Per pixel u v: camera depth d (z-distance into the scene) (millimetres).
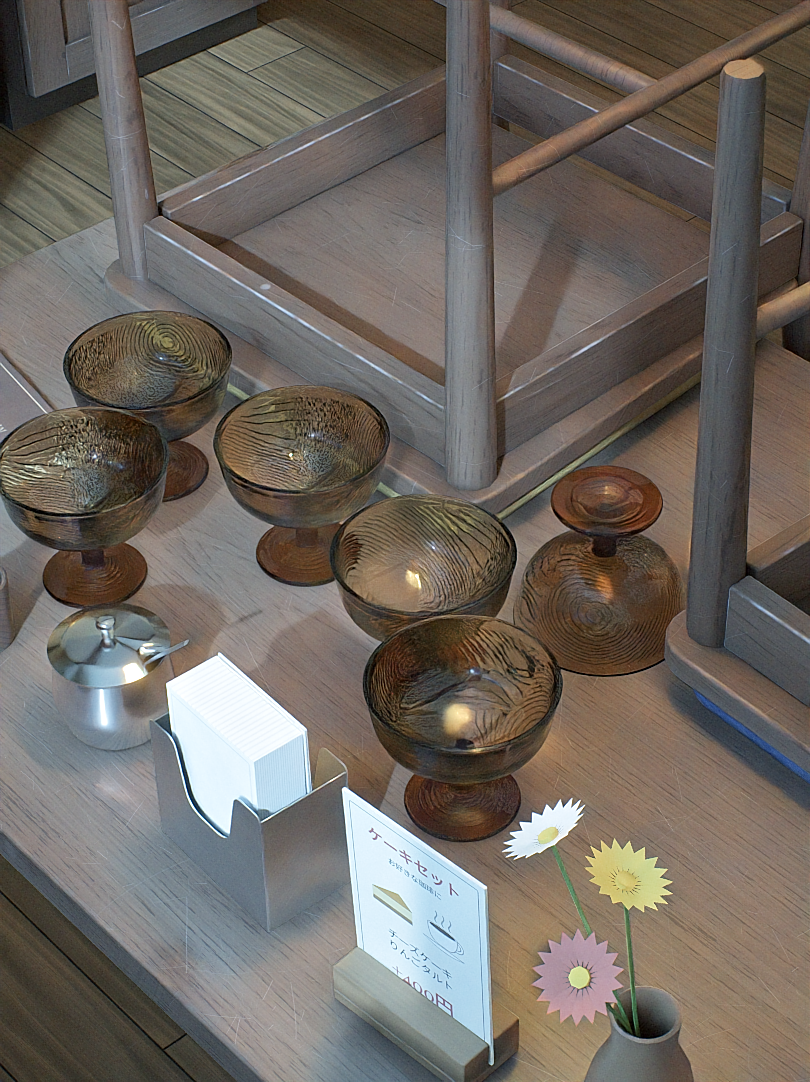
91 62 3373
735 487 1382
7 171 3343
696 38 3607
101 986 2217
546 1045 1289
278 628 1552
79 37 3346
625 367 1665
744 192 1253
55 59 3326
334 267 1791
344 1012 1309
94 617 1461
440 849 1401
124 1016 2189
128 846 1407
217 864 1369
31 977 2226
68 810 1430
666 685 1505
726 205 1260
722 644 1459
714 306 1306
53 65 3328
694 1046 1287
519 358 1697
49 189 3303
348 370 1634
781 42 3594
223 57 3586
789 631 1400
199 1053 2155
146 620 1460
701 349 1702
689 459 1682
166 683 1454
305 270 1789
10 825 1421
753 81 1213
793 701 1423
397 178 1888
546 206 1852
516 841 1086
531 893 1373
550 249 1805
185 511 1647
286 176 1833
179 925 1359
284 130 3416
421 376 1598
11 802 1436
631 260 1792
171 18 3435
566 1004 1064
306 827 1326
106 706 1434
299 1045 1292
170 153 3372
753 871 1383
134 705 1439
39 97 3430
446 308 1501
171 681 1332
